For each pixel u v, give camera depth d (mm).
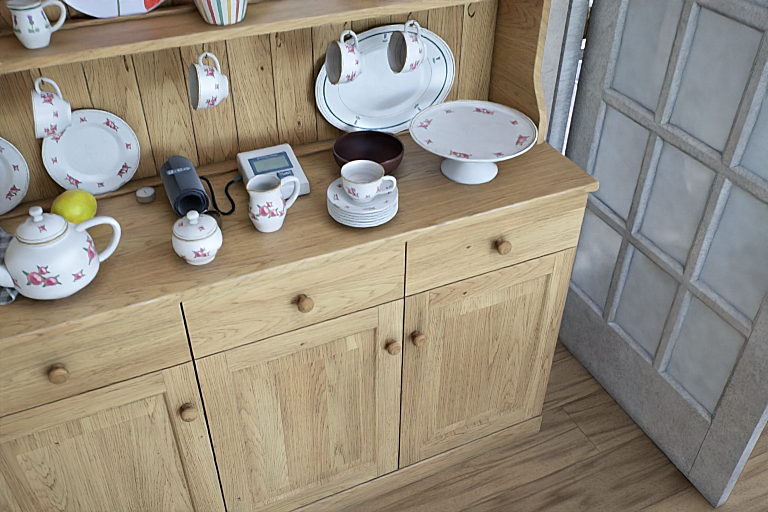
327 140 1724
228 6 1288
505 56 1740
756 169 1547
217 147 1615
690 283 1792
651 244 1899
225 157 1638
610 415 2175
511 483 1982
